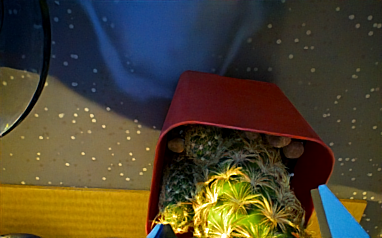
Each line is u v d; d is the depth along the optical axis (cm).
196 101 11.3
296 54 14.7
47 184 18.5
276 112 11.6
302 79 15.2
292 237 8.3
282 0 13.6
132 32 14.2
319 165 11.2
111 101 15.9
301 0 13.6
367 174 17.9
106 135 16.9
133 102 15.9
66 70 15.2
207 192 10.4
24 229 19.9
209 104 11.3
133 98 15.8
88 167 17.9
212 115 10.4
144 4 13.7
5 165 17.9
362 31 14.1
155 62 14.9
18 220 19.5
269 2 13.6
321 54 14.7
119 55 14.8
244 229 8.0
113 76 15.3
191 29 14.1
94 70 15.2
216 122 10.0
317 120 16.3
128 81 15.3
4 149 17.4
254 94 13.1
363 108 15.9
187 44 14.5
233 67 15.0
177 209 10.6
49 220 19.5
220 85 13.5
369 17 13.8
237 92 13.0
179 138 12.1
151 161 17.6
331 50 14.6
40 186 18.5
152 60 14.8
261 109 11.6
